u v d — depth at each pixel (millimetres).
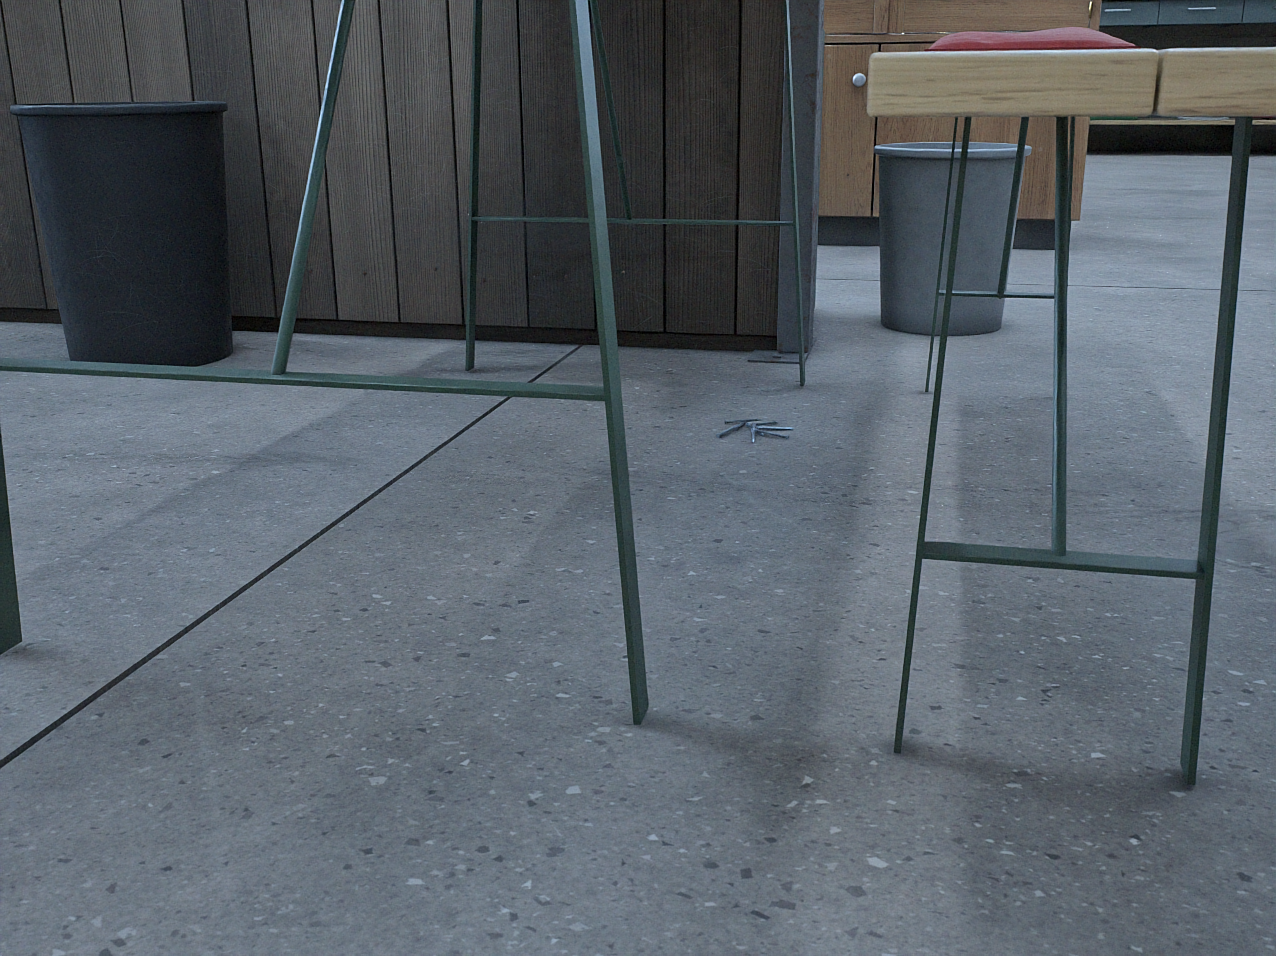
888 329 2362
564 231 2180
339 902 724
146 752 888
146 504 1413
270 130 2251
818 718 928
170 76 2263
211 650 1048
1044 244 3428
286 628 1089
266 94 2233
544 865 757
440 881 742
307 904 723
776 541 1284
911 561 1227
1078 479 1473
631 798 826
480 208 2204
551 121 2129
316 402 1858
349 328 2346
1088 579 1180
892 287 2330
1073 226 3961
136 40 2258
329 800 827
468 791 836
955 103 566
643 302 2184
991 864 754
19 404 1862
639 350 2197
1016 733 904
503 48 2112
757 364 2081
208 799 829
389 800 826
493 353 2183
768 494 1429
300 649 1048
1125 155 7489
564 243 2186
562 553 1256
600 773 857
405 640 1063
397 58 2159
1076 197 3346
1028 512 1363
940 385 790
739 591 1159
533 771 860
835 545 1271
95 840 785
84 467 1552
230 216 2319
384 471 1526
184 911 717
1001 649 1037
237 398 1886
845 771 856
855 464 1537
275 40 2200
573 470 1523
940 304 2278
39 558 1255
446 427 1718
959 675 992
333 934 697
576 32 777
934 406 795
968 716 929
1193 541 1274
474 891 733
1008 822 796
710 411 1789
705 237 2127
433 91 2162
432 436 1675
